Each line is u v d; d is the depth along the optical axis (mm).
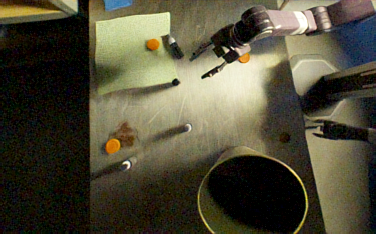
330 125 1270
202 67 964
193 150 877
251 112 940
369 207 1730
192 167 862
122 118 876
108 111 877
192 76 949
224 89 951
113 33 955
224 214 688
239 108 939
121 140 856
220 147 892
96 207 793
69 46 1660
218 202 729
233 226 646
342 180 1759
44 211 1490
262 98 960
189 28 1001
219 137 901
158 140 872
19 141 1573
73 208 1512
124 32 961
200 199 594
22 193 1501
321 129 1293
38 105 1643
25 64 1602
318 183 1733
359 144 1846
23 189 1507
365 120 1903
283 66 1007
